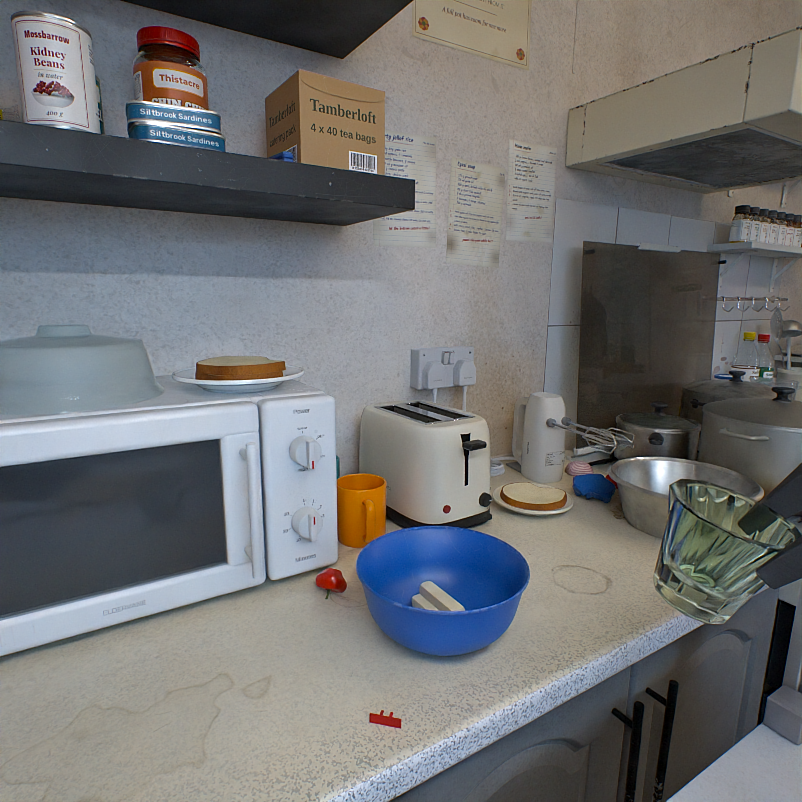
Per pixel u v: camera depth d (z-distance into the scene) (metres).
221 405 0.637
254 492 0.623
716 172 1.314
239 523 0.666
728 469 0.961
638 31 1.300
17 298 0.751
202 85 0.739
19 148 0.538
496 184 1.155
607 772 0.711
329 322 1.008
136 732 0.482
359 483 0.893
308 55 0.901
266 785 0.431
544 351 1.326
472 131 1.100
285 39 0.859
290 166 0.683
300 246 0.952
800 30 0.840
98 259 0.794
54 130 0.550
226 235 0.883
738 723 0.937
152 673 0.557
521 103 1.153
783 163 1.222
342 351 1.033
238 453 0.649
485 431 0.891
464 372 1.132
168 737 0.477
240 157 0.649
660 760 0.712
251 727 0.488
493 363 1.244
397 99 1.000
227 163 0.643
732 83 0.930
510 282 1.227
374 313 1.055
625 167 1.266
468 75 1.071
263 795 0.422
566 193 1.270
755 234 1.571
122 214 0.800
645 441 1.217
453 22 1.032
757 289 1.814
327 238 0.976
